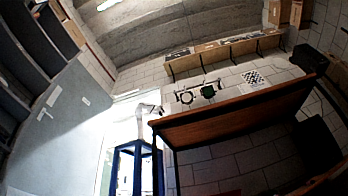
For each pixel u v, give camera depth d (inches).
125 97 93.20
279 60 65.41
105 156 73.04
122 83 106.59
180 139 46.14
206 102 65.45
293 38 64.15
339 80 30.36
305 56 37.35
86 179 49.00
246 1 80.91
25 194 20.10
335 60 31.95
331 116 33.65
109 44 102.94
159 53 112.48
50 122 40.96
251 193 33.07
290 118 43.52
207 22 95.97
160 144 141.27
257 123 43.87
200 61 82.87
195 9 87.69
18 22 26.49
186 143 49.57
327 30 34.34
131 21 88.62
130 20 90.22
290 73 57.49
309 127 24.55
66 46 52.16
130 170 129.92
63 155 42.36
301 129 26.02
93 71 86.69
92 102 70.76
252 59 75.12
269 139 42.42
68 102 53.22
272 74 61.93
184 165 48.28
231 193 26.51
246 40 71.86
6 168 14.36
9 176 17.54
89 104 67.75
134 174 30.11
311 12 39.30
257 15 89.18
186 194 40.36
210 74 78.39
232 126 42.74
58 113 46.10
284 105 36.77
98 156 62.63
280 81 57.01
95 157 60.25
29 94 37.59
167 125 35.98
